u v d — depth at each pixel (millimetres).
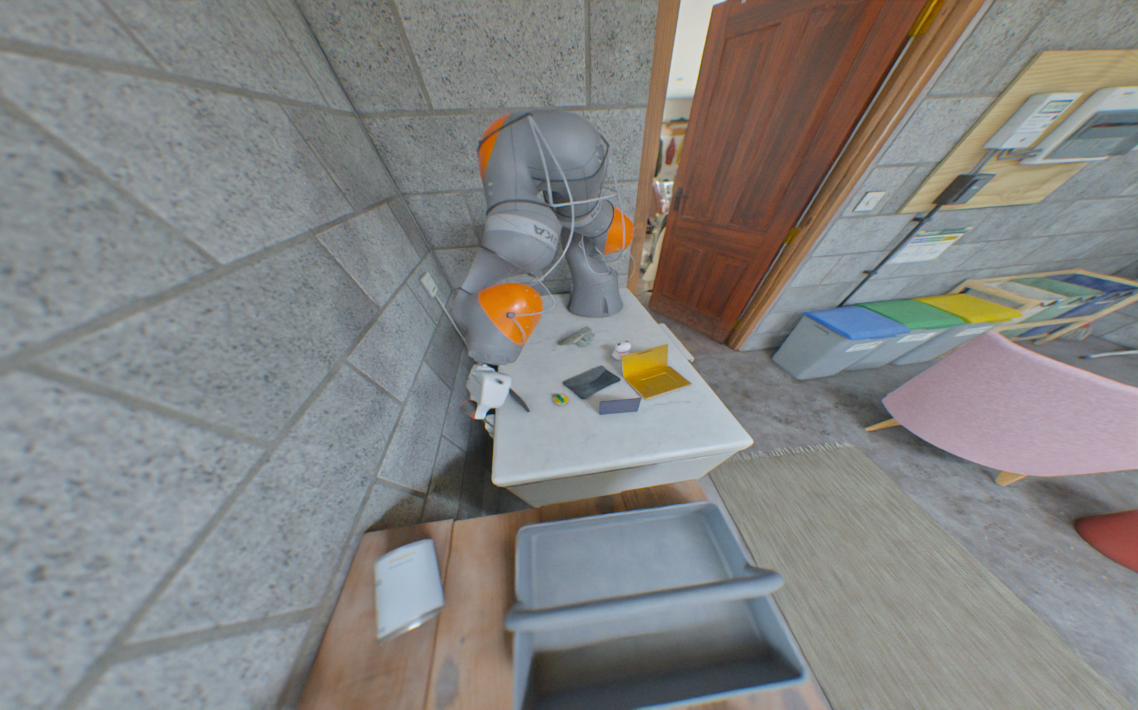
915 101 931
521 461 600
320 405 451
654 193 4101
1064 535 1073
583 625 370
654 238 2946
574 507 495
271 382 381
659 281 2326
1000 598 931
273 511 351
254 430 349
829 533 1102
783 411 1603
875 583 975
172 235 309
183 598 261
